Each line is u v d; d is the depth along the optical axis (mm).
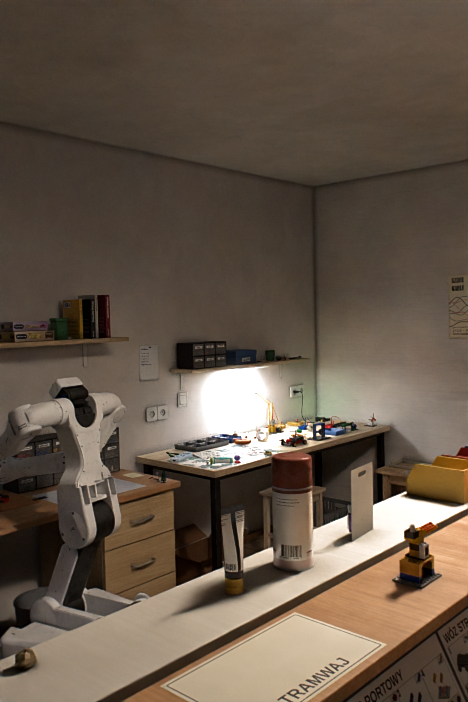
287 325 5133
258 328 4889
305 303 5293
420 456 4845
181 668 817
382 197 4943
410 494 1504
